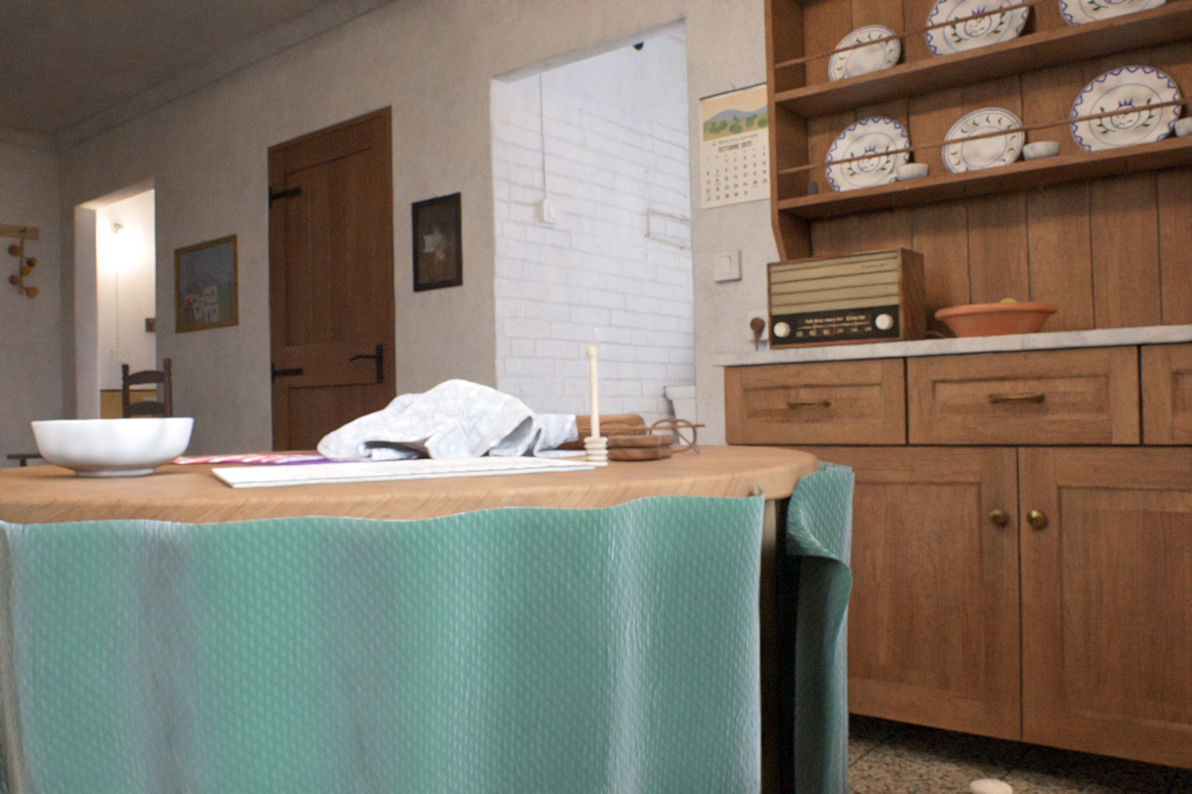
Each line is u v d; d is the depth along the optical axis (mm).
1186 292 2126
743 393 2354
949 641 2044
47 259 5710
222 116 4616
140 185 5206
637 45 4270
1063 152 2285
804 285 2350
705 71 2924
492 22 3481
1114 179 2215
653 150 4291
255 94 4438
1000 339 1959
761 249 2813
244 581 590
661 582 697
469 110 3557
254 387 4448
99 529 607
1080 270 2265
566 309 3790
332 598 609
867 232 2597
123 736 611
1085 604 1876
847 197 2428
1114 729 1841
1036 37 2139
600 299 3966
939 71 2325
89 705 608
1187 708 1764
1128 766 2061
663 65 4370
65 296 5727
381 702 601
